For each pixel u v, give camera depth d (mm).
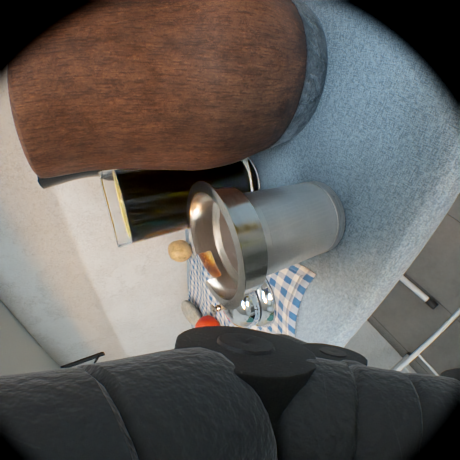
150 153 134
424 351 942
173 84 106
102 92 98
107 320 742
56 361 753
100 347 812
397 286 1003
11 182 395
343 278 180
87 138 111
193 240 187
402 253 137
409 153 115
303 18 119
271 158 216
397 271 147
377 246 148
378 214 142
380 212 140
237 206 130
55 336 682
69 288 601
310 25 123
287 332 267
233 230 120
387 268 147
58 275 563
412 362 1005
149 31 93
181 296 837
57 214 474
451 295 801
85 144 114
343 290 183
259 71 113
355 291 173
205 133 130
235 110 122
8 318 532
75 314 665
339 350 89
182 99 112
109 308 713
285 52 115
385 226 140
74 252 546
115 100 102
